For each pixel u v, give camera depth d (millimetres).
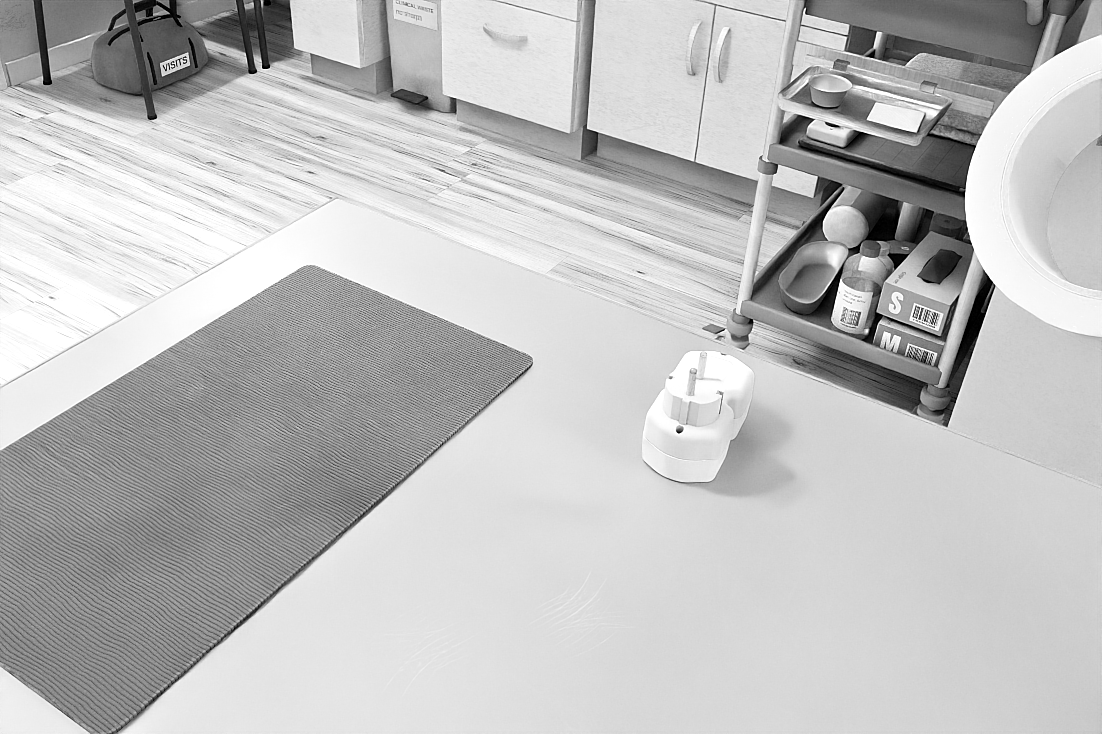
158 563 607
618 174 2891
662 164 2876
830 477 693
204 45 3293
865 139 1931
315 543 624
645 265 2523
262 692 545
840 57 1751
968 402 1828
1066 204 1582
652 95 2715
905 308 1916
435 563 620
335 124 3066
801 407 750
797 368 2223
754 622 595
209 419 708
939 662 578
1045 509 677
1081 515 674
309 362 762
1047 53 1572
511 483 676
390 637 576
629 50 2688
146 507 642
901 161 1865
